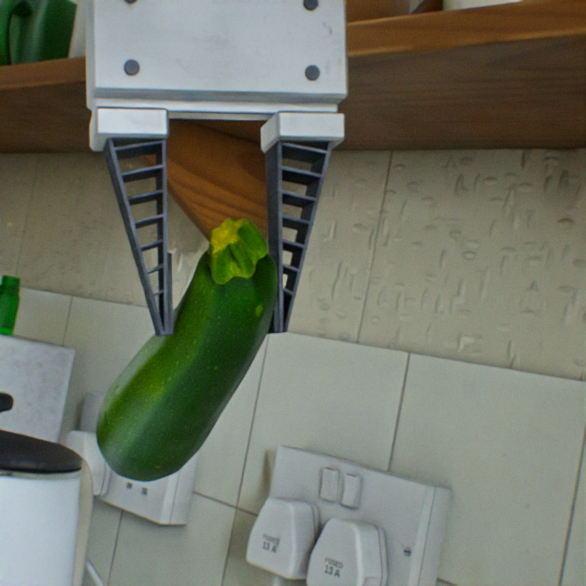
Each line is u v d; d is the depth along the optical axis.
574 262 0.753
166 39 0.467
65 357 1.049
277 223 0.481
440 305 0.830
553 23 0.541
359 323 0.886
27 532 0.575
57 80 0.876
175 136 0.914
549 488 0.731
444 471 0.794
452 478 0.788
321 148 0.496
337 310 0.906
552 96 0.644
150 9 0.467
